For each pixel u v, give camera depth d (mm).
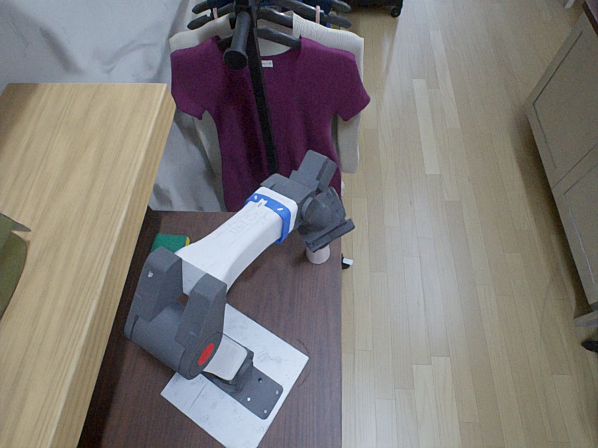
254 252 472
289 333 796
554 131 1876
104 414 734
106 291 388
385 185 2038
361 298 1738
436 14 2752
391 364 1594
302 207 544
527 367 1568
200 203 1386
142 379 763
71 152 466
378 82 2429
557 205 1825
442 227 1901
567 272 1761
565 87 1797
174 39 918
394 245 1862
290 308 822
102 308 382
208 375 743
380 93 2380
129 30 863
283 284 850
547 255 1806
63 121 492
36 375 338
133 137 474
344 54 854
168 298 408
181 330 380
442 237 1874
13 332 358
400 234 1891
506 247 1834
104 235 406
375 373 1579
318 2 952
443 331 1652
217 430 705
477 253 1825
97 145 470
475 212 1936
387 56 2548
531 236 1858
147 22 948
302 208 544
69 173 450
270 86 941
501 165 2073
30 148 471
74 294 375
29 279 384
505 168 2062
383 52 2570
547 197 1963
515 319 1665
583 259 1633
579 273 1657
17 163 460
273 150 1029
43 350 349
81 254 396
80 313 365
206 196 1454
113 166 452
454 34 2634
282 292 841
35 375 338
